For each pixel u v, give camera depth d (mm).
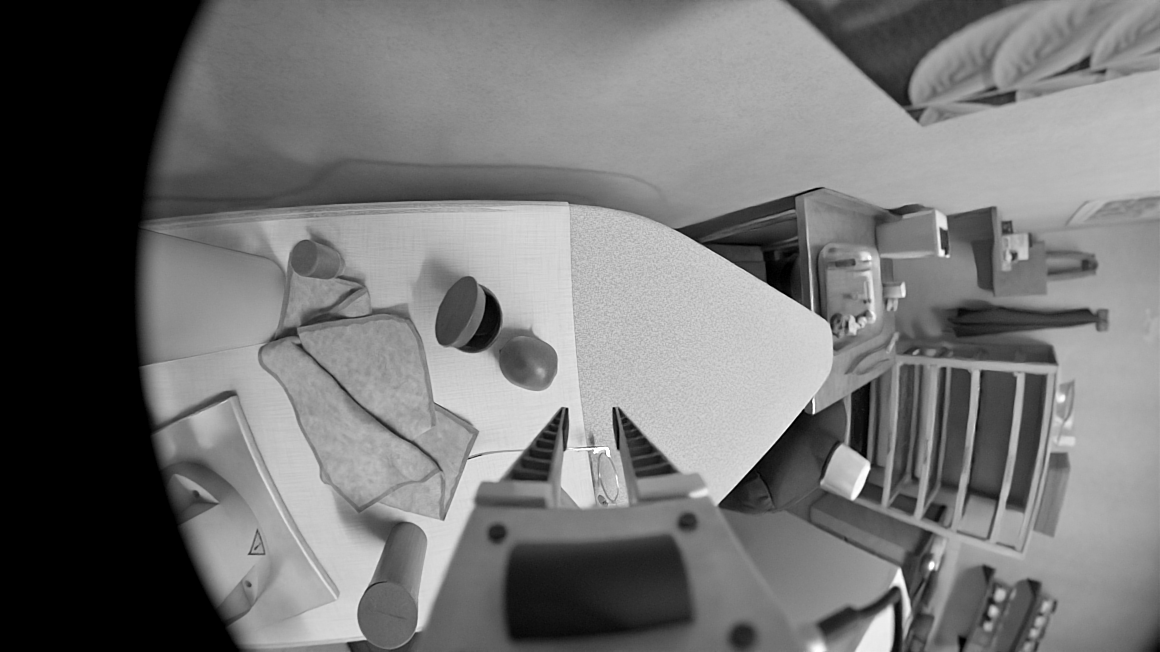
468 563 56
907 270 1839
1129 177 319
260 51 75
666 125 333
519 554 53
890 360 855
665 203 658
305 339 133
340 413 142
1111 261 835
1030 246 626
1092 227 894
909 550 1307
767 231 1082
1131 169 286
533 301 262
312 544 122
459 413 219
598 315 298
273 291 115
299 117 144
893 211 794
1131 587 506
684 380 351
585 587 51
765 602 58
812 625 58
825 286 602
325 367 144
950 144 355
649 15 174
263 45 73
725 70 241
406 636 100
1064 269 1046
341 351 155
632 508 92
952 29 53
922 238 689
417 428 188
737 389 395
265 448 111
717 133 361
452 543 199
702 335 366
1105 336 864
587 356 290
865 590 715
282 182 213
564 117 288
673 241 348
